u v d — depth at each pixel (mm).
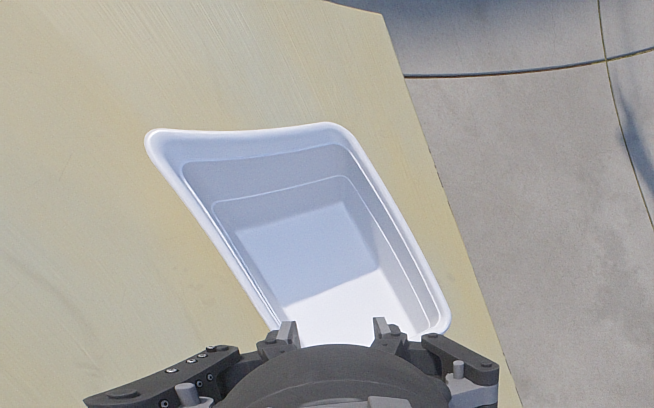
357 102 547
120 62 476
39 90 457
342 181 487
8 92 452
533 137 1531
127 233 454
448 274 568
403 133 564
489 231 1432
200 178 409
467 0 1478
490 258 1424
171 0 497
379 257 521
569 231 1549
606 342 1561
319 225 513
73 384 430
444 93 1420
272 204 467
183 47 493
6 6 463
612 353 1566
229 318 471
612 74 1680
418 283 474
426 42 1414
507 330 1421
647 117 1731
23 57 459
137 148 467
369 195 463
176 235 465
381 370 110
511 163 1488
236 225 472
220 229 405
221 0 511
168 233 463
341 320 511
